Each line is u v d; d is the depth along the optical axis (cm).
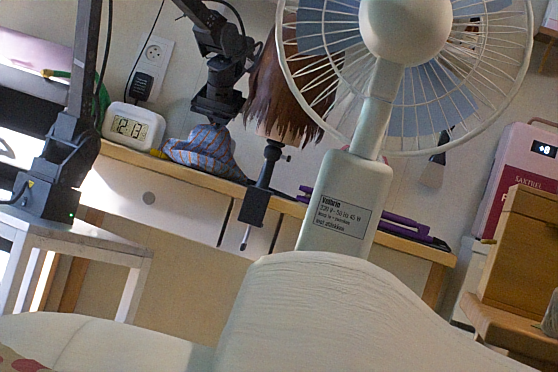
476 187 328.0
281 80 275.9
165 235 333.2
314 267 117.0
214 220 291.6
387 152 163.9
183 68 332.9
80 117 262.9
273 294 112.0
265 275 116.3
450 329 120.7
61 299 329.2
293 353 102.8
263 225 290.9
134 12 333.8
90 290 334.4
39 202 258.7
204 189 291.8
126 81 333.9
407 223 288.9
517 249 168.1
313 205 155.4
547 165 301.1
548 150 301.0
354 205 154.9
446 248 301.9
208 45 298.3
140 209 292.7
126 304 267.5
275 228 290.7
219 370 101.3
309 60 275.9
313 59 275.8
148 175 292.6
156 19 322.6
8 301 242.0
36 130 332.6
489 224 293.2
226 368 101.2
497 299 168.3
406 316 114.9
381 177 154.7
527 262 167.9
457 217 328.3
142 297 333.6
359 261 119.2
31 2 335.6
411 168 329.1
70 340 111.4
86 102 263.2
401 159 329.2
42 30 335.4
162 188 292.4
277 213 290.7
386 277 118.8
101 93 318.6
